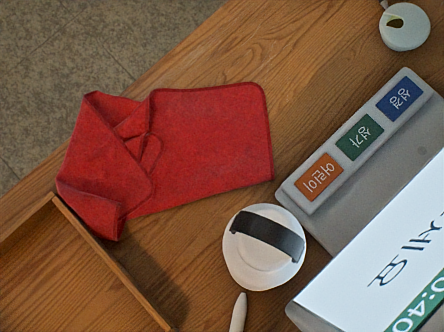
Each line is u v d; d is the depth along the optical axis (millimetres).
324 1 756
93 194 686
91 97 725
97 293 658
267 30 747
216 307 658
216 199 690
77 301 656
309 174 655
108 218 650
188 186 684
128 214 676
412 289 348
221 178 682
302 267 668
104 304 655
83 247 672
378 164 675
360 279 436
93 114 704
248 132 706
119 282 661
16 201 694
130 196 681
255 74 731
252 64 735
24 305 656
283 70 732
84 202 650
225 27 749
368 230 532
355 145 663
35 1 1795
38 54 1747
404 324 318
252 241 428
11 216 689
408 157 677
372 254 464
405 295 349
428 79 725
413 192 521
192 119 705
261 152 700
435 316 301
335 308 426
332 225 658
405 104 675
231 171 686
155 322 649
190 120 705
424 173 546
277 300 658
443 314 298
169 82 731
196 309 658
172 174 692
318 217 660
